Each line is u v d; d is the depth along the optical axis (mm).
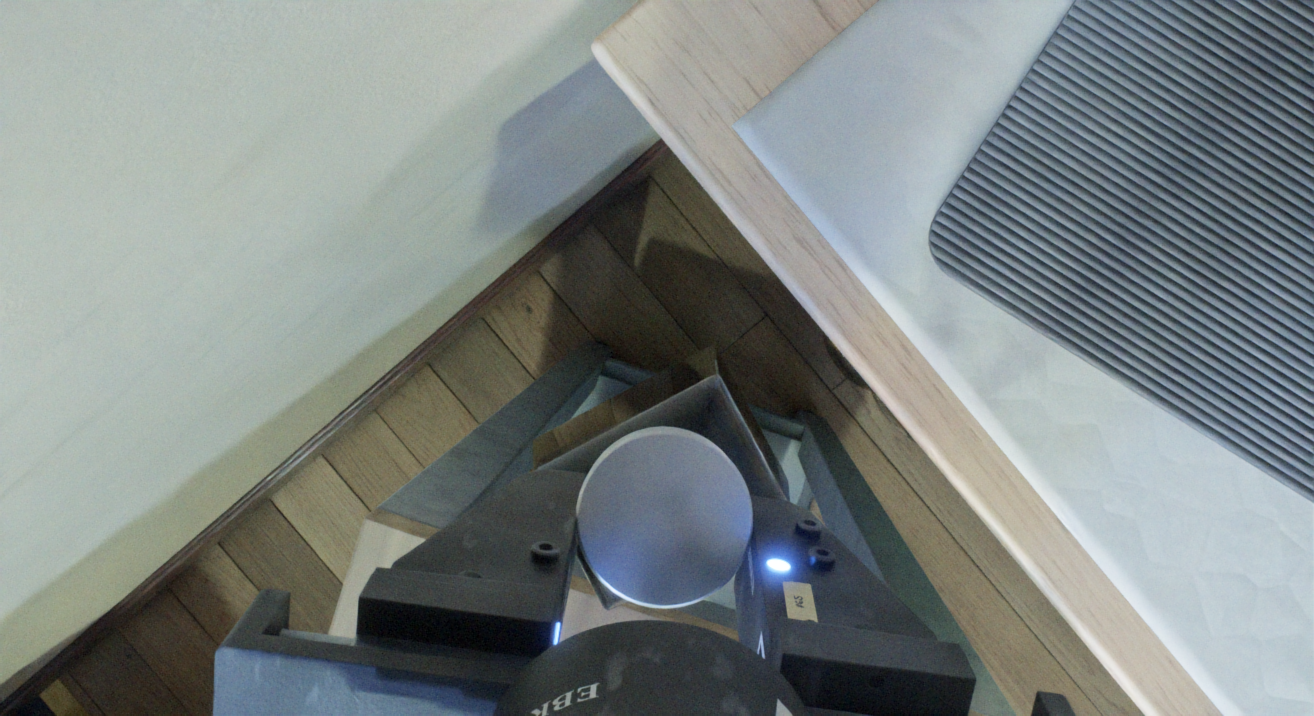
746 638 248
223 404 734
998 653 1399
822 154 479
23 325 366
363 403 1308
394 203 594
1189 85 463
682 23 479
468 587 205
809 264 483
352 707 190
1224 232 467
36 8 225
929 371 484
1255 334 469
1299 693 484
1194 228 467
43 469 543
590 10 543
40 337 386
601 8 555
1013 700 1402
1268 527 479
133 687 1478
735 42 478
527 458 756
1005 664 1399
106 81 270
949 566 1394
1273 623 482
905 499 1391
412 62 420
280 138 388
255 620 197
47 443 509
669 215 1381
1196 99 463
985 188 472
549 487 269
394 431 1427
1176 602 484
